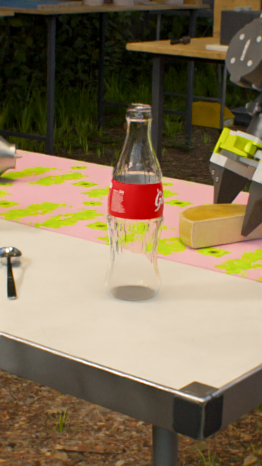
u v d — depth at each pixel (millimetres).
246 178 1208
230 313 923
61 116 6052
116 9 4853
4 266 1039
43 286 981
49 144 4713
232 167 1198
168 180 1441
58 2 4840
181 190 1383
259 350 838
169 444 828
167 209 1280
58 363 825
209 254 1095
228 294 974
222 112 6008
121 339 854
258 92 7934
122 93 6684
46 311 914
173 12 6042
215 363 809
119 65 7113
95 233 1162
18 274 1015
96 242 1133
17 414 2323
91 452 2152
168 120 6032
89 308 925
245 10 2812
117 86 6764
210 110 6242
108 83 6742
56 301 941
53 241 1133
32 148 5319
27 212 1245
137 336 862
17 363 854
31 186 1381
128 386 783
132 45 2887
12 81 5934
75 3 4881
